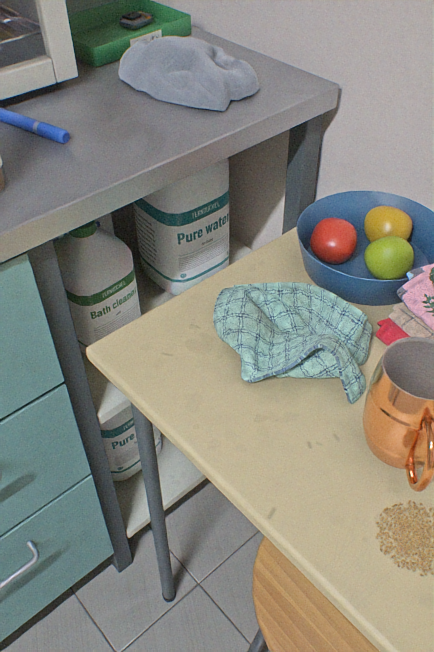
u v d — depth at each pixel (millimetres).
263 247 876
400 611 517
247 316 721
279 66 934
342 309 691
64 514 1012
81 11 1033
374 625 509
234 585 1273
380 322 744
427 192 882
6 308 706
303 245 849
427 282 729
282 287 766
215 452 631
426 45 778
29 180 711
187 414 666
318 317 734
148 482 926
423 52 786
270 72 919
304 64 941
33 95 873
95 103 853
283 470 615
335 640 774
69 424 896
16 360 759
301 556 552
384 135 891
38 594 1091
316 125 936
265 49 987
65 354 830
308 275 824
